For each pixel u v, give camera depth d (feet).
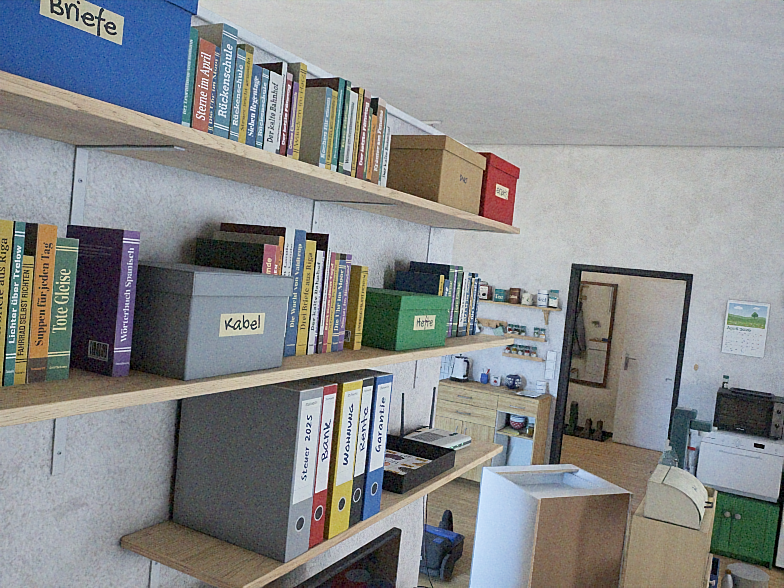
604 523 11.469
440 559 13.481
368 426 4.818
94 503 4.005
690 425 12.338
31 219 3.469
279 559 4.092
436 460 6.074
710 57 11.290
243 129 3.904
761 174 17.382
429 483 5.899
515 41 11.537
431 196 5.626
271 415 4.125
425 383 7.889
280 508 4.090
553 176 19.929
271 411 4.126
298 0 10.662
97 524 4.040
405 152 5.730
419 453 6.641
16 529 3.579
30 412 2.512
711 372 17.911
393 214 6.351
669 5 9.415
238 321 3.564
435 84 14.750
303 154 4.646
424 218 6.460
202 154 3.525
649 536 10.587
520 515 11.226
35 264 2.835
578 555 11.302
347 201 5.436
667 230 18.448
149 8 2.901
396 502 5.340
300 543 4.200
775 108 13.820
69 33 2.604
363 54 13.128
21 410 2.479
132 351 3.413
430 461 6.476
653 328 26.659
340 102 4.727
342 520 4.618
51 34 2.543
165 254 4.278
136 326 3.402
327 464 4.398
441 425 20.073
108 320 3.184
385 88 15.510
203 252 4.270
